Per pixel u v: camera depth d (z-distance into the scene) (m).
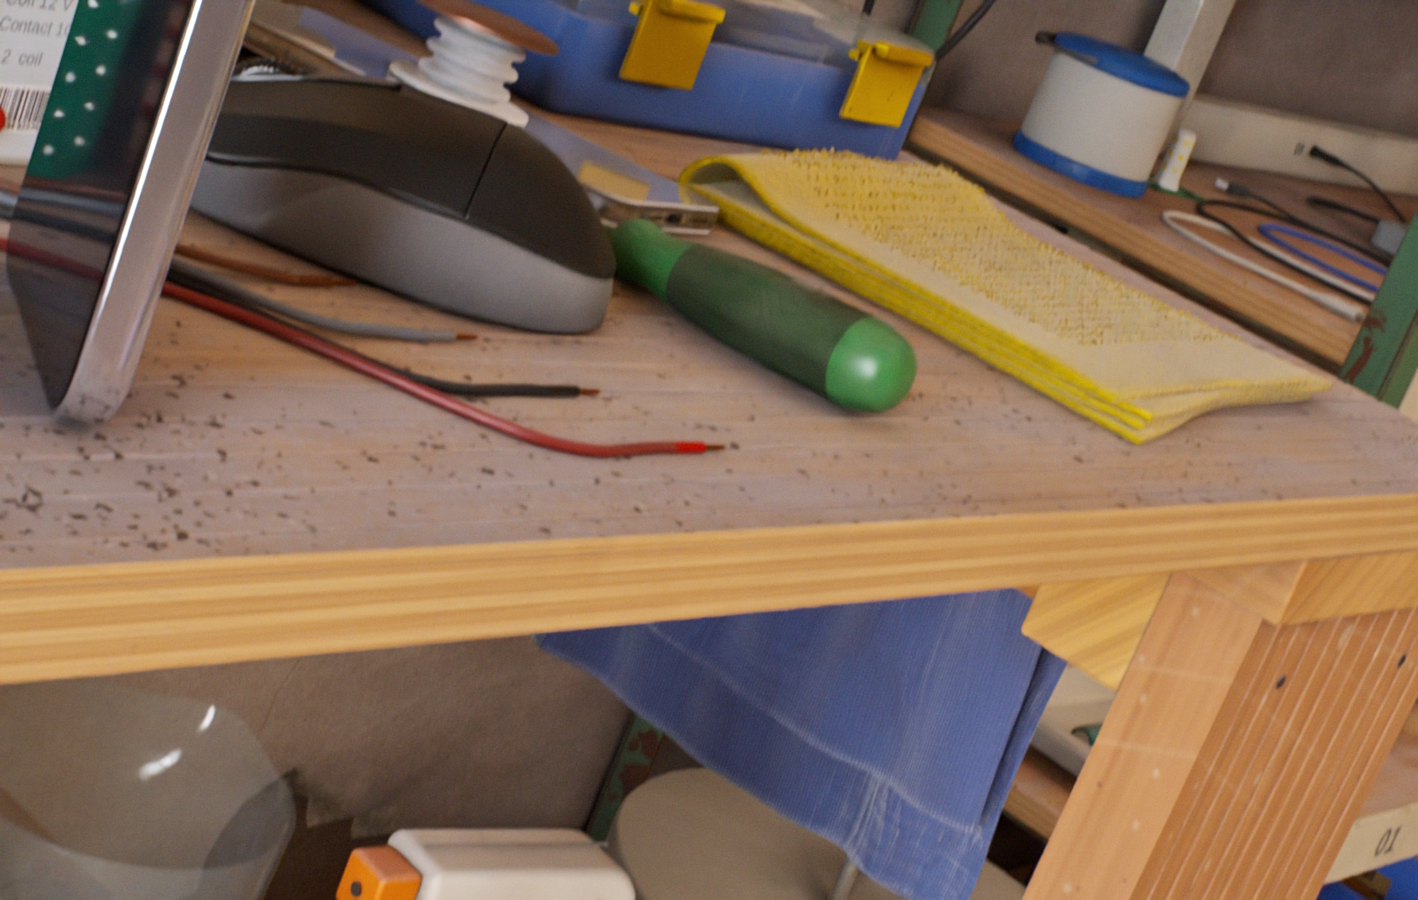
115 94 0.402
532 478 0.454
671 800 1.500
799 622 0.966
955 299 0.673
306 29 0.682
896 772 0.942
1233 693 0.688
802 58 0.824
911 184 0.769
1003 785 0.940
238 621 0.382
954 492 0.541
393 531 0.407
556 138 0.677
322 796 1.647
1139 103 1.659
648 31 0.748
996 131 1.743
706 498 0.478
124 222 0.382
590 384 0.518
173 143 0.379
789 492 0.500
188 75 0.375
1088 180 1.671
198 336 0.459
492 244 0.524
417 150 0.525
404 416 0.459
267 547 0.383
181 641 0.376
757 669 0.975
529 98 0.749
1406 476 0.716
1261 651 0.688
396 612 0.408
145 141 0.379
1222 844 0.735
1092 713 1.814
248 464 0.411
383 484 0.424
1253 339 0.822
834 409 0.566
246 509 0.394
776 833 1.491
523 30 0.666
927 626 0.931
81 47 0.431
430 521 0.417
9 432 0.388
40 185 0.438
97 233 0.394
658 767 1.905
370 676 1.609
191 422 0.419
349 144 0.522
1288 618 0.677
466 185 0.524
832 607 0.959
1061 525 0.559
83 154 0.413
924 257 0.711
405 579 0.406
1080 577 0.577
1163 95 1.663
